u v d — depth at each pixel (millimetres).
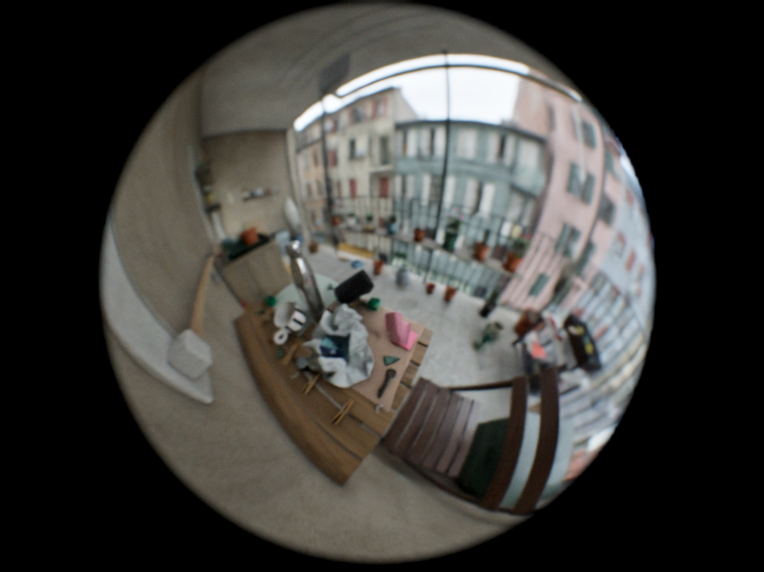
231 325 338
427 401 421
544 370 178
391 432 333
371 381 281
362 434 183
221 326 256
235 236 1752
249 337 341
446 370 876
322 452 142
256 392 204
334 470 114
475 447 280
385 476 181
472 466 196
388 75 514
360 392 259
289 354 311
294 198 2499
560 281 589
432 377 847
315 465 116
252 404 154
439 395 434
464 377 806
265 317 408
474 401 381
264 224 2194
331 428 188
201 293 157
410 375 291
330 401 237
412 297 1566
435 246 1259
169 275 89
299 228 2958
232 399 114
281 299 503
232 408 98
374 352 346
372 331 401
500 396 609
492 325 960
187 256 187
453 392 433
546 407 102
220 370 139
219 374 128
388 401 242
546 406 104
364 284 433
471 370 839
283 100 684
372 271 2015
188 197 229
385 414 219
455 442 266
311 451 139
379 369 307
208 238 501
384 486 127
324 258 2388
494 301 1158
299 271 319
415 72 424
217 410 67
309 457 127
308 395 241
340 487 83
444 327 1211
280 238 2326
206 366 78
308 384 257
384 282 1800
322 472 105
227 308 390
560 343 389
